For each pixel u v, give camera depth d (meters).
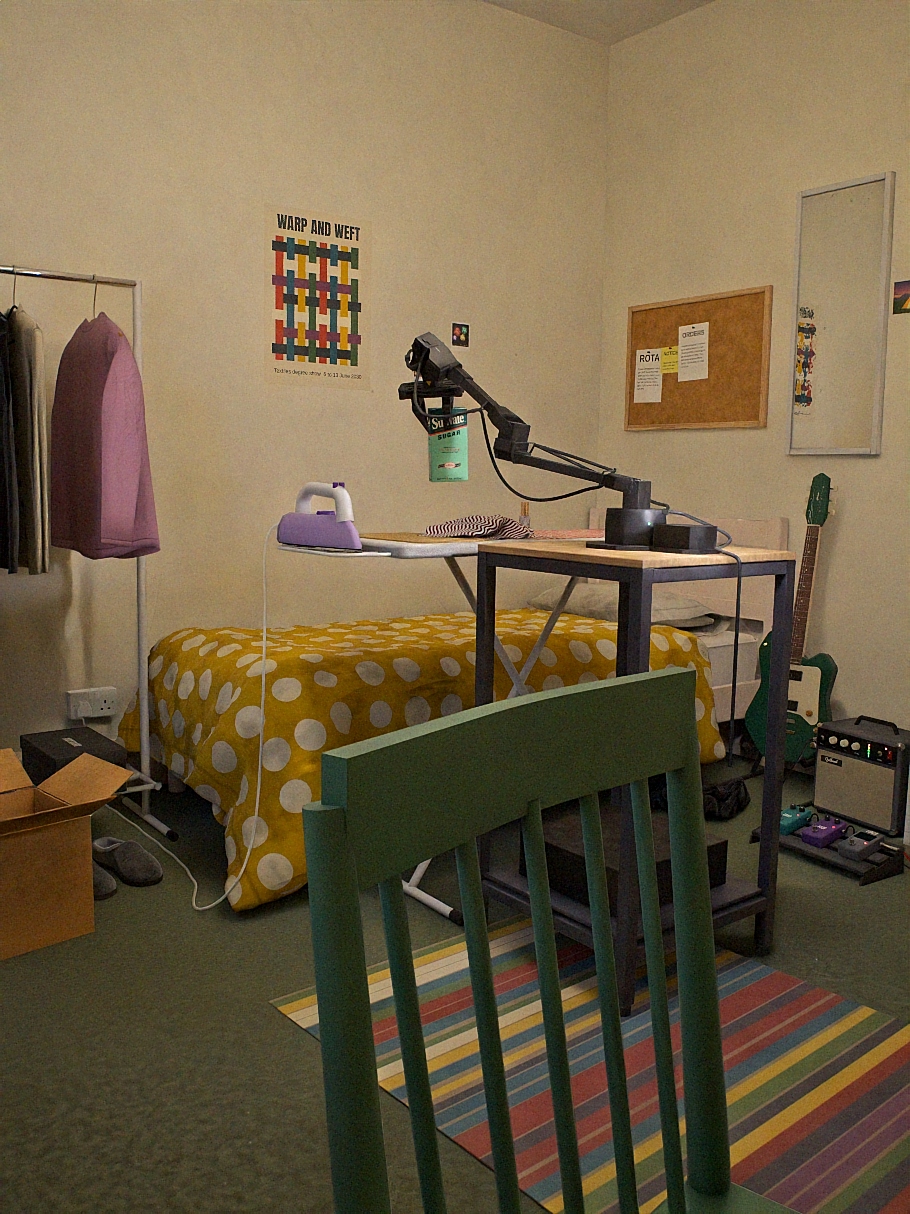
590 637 3.215
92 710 3.279
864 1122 1.668
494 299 4.077
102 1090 1.733
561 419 4.347
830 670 3.388
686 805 0.825
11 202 3.009
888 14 3.299
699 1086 0.833
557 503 4.384
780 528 3.687
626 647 2.533
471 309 4.018
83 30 3.070
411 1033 0.603
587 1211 1.457
